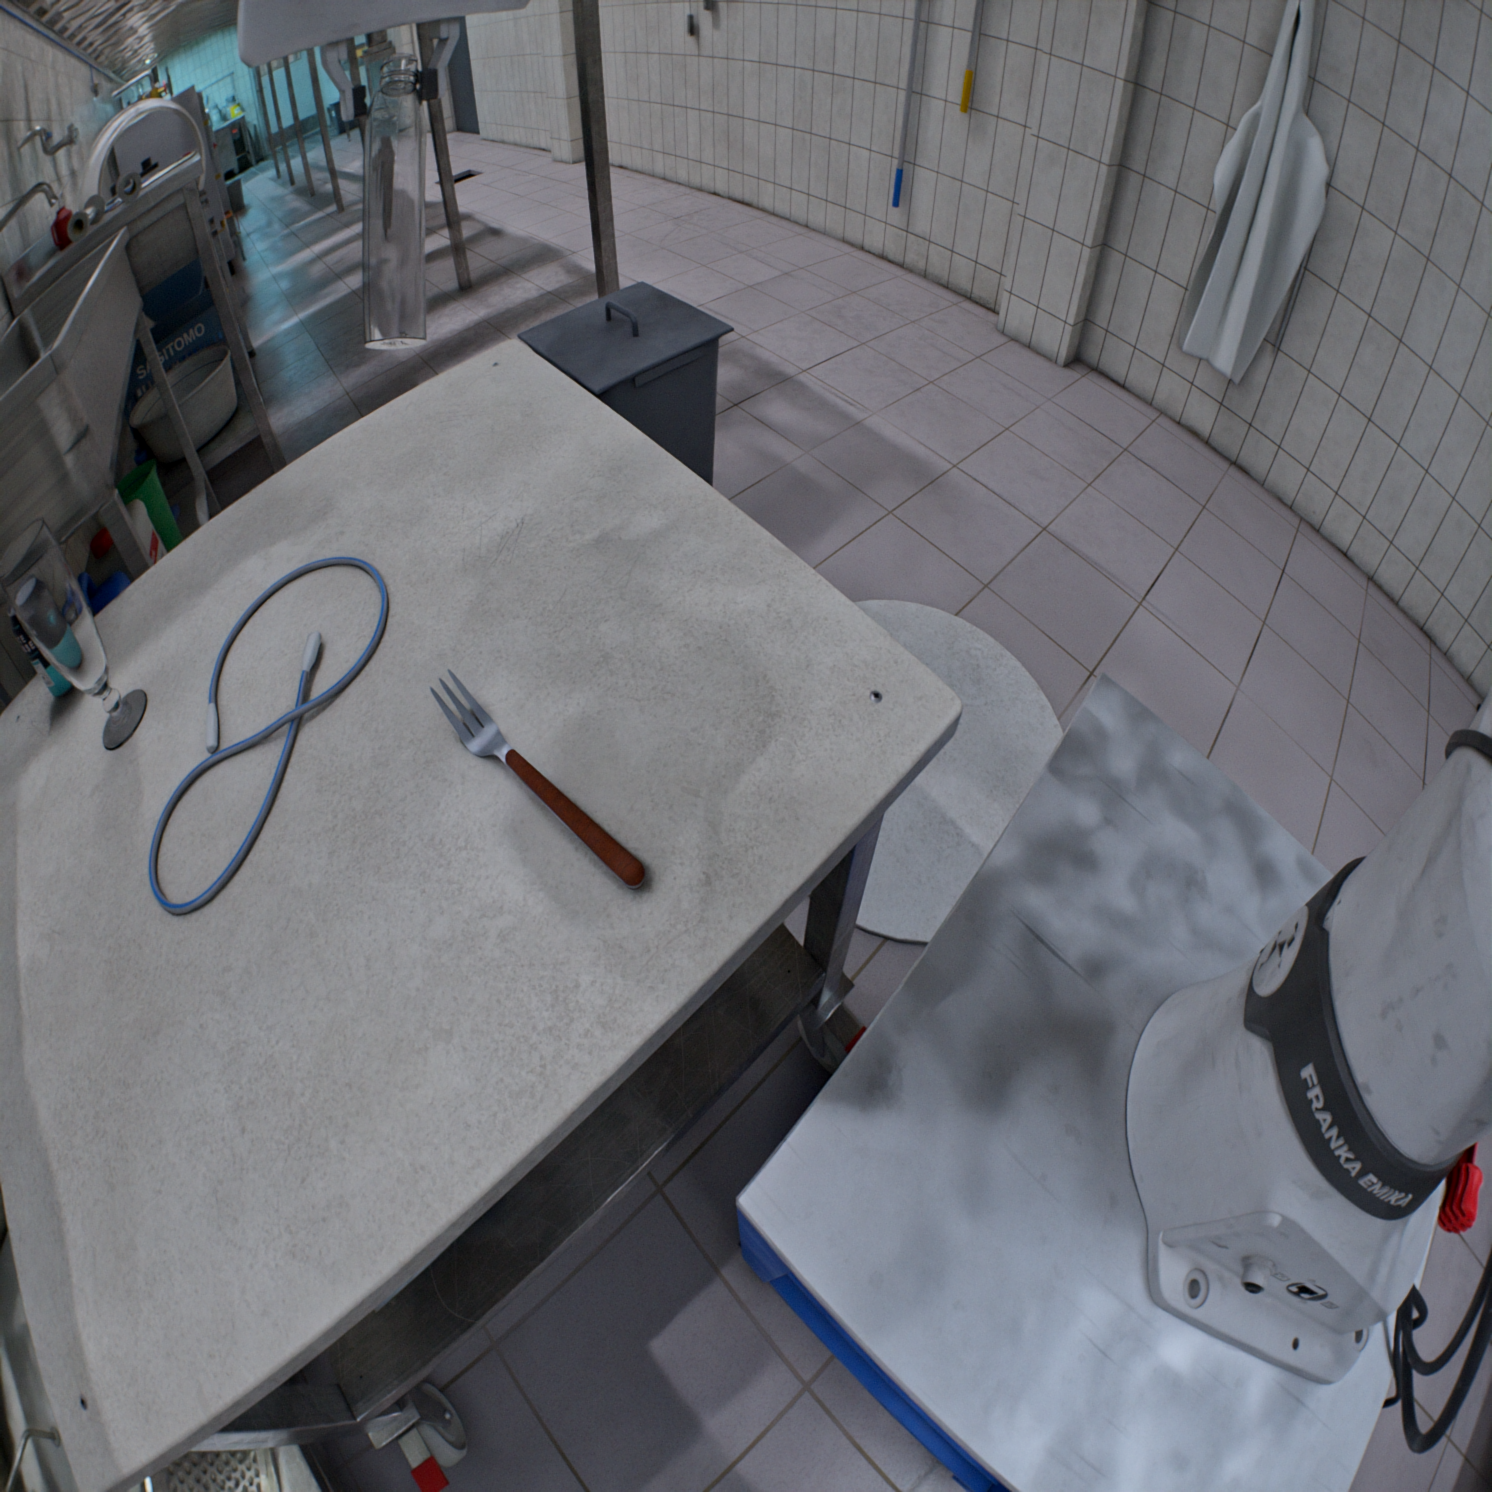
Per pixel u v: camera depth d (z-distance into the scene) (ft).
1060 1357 0.757
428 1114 1.014
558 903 1.239
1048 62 5.188
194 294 8.024
